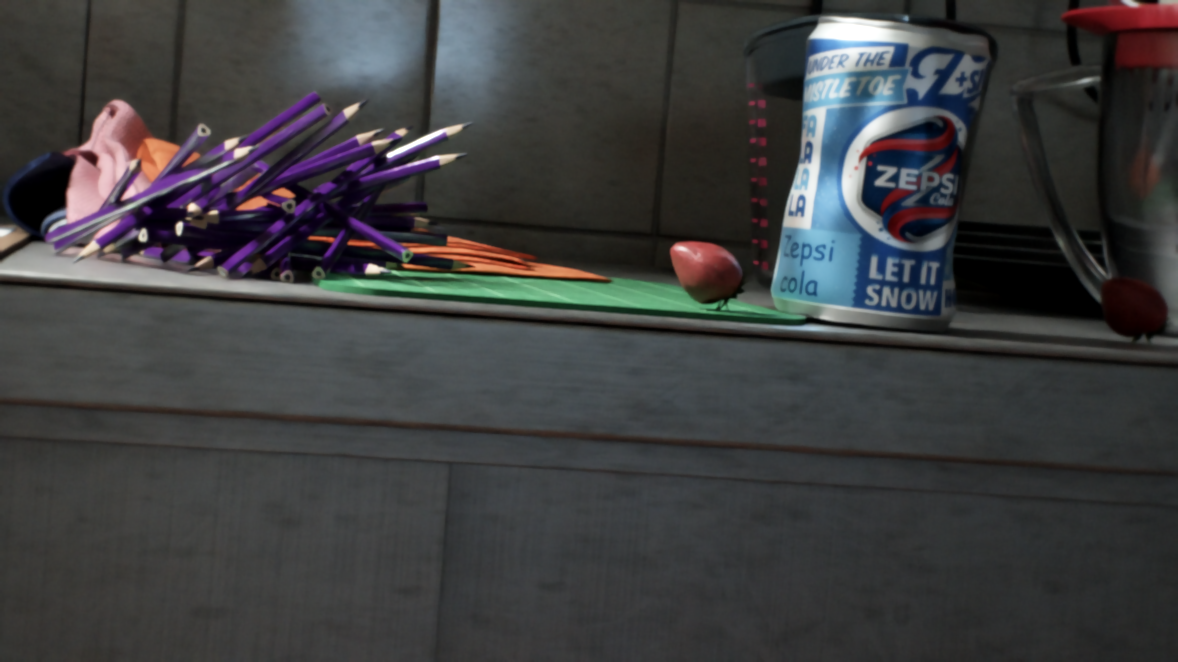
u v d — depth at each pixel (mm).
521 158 1353
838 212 799
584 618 822
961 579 848
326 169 826
